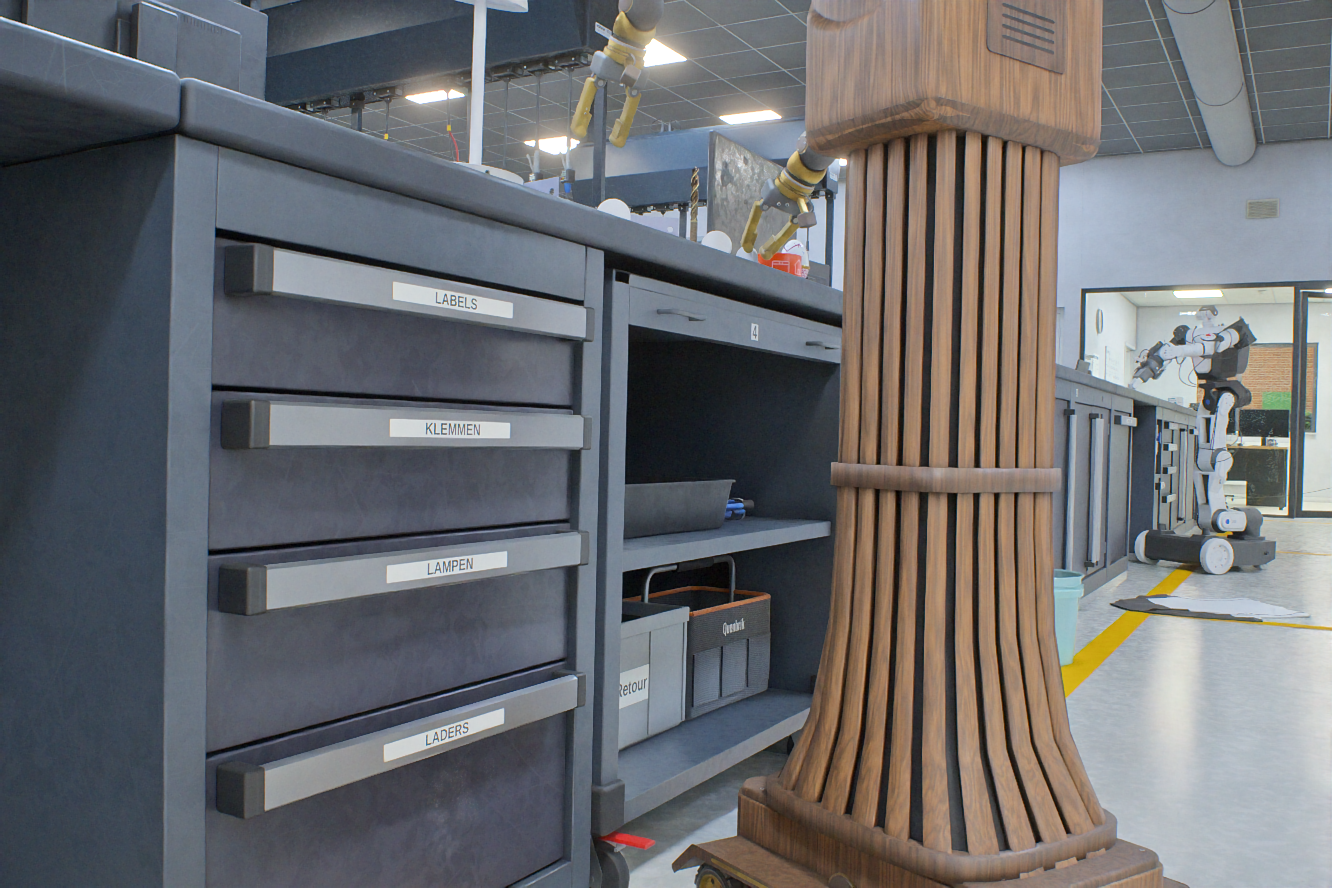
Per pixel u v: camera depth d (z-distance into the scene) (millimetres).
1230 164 11860
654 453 2606
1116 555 5741
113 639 1019
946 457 1384
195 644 1009
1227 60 8826
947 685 1394
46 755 1071
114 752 1019
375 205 1189
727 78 10187
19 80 844
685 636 2118
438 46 6675
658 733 2056
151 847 993
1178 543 6513
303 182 1103
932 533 1386
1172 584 5827
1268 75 9584
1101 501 5286
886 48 1385
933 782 1352
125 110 923
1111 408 5395
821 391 2410
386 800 1242
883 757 1419
